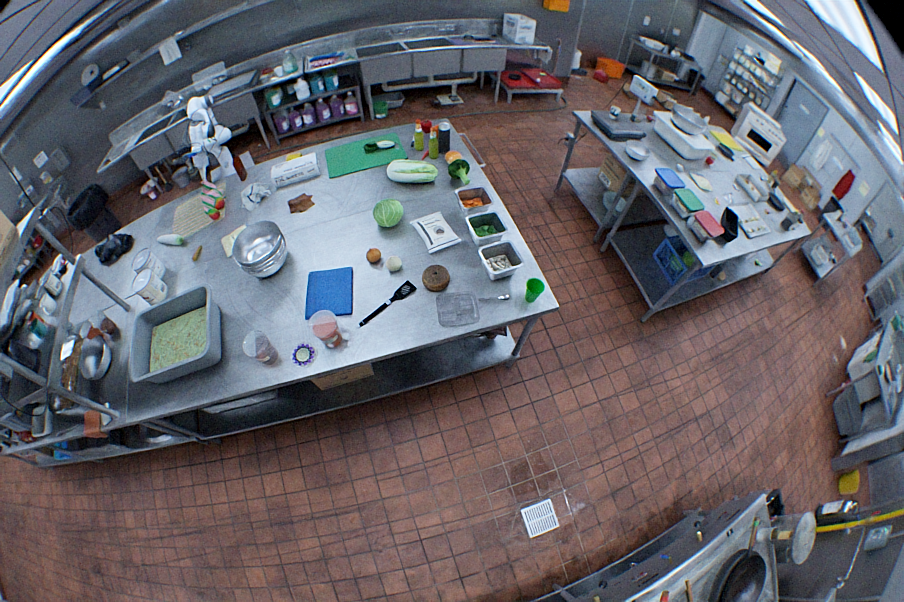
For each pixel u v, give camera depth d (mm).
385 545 1807
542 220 2903
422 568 1743
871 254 3358
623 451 2025
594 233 2849
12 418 704
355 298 1497
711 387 2188
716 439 1999
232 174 1973
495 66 3334
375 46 3203
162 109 2761
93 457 1673
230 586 1597
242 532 1789
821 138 2685
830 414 1924
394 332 1423
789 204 1973
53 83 1266
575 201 3030
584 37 4217
